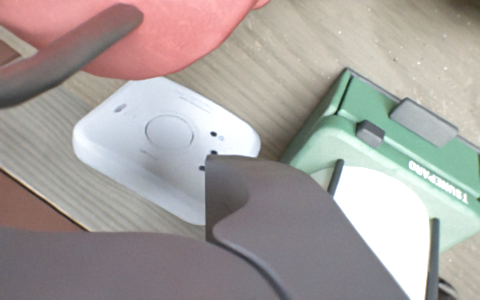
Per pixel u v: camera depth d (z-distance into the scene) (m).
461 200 0.202
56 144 0.351
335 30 0.236
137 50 0.082
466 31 0.207
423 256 0.187
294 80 0.269
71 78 0.364
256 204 0.070
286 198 0.073
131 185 0.253
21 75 0.051
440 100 0.236
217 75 0.293
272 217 0.065
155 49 0.082
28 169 0.327
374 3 0.217
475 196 0.213
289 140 0.304
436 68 0.226
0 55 0.366
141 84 0.299
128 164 0.245
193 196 0.245
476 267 0.308
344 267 0.051
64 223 0.314
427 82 0.233
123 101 0.282
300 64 0.259
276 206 0.069
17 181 0.321
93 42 0.061
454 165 0.220
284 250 0.055
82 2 0.069
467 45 0.211
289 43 0.253
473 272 0.313
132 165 0.245
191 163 0.260
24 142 0.337
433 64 0.225
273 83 0.277
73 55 0.058
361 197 0.191
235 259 0.052
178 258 0.052
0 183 0.307
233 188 0.095
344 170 0.210
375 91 0.239
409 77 0.235
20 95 0.051
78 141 0.250
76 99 0.386
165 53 0.084
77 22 0.073
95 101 0.371
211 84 0.301
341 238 0.058
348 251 0.055
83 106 0.386
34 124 0.351
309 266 0.051
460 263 0.312
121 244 0.056
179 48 0.082
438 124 0.214
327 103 0.226
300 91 0.272
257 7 0.177
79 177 0.345
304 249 0.055
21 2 0.075
